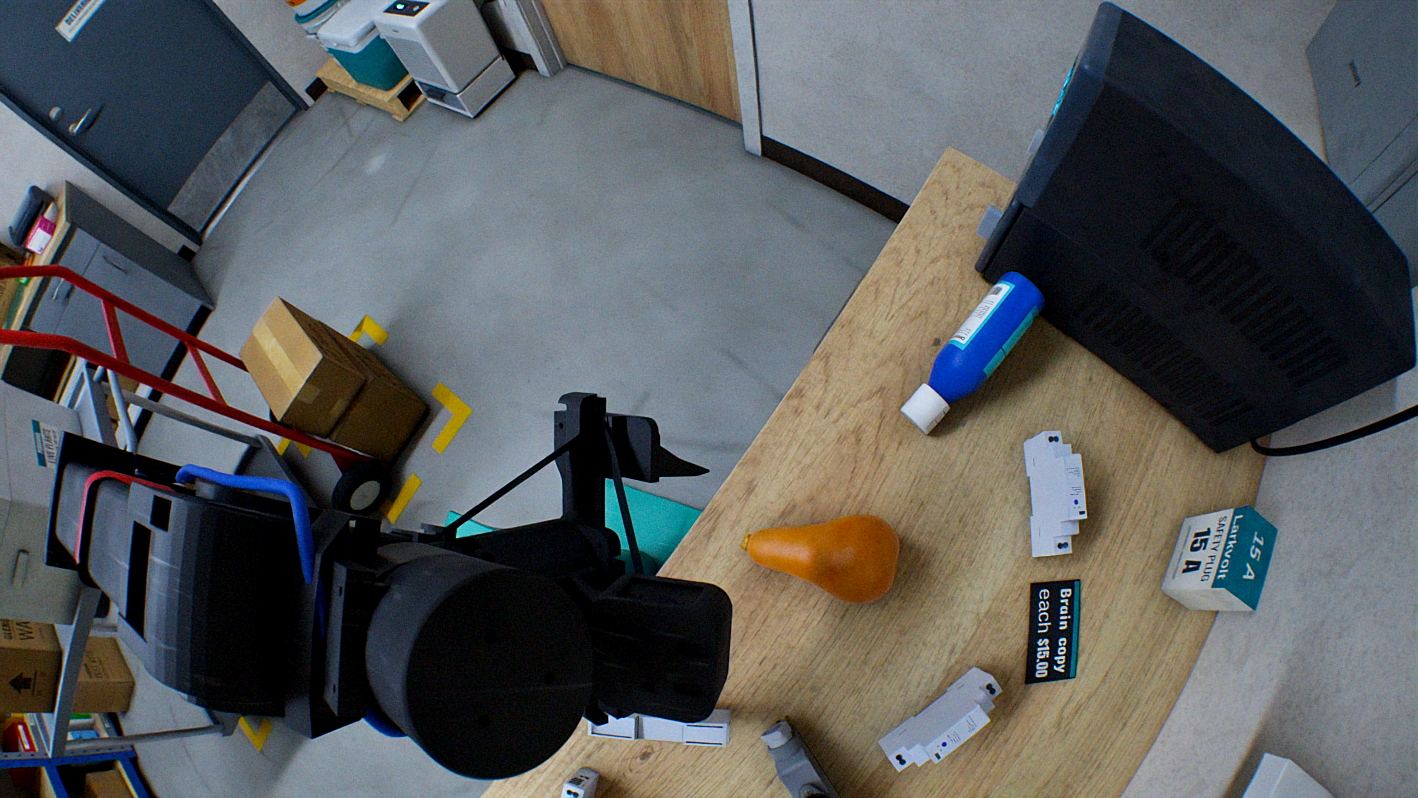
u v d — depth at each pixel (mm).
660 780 401
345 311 1751
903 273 490
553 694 144
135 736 883
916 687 389
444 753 116
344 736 1324
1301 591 238
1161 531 377
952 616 401
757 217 1562
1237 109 198
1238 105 198
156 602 113
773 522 449
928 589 411
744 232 1554
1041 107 830
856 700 396
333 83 2118
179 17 1380
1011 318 383
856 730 388
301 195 2020
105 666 1412
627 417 258
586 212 1670
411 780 1260
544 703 141
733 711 410
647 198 1645
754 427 1393
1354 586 178
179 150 1792
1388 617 130
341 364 1224
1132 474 398
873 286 491
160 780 1359
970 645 391
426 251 1750
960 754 364
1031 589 390
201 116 1797
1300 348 222
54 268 630
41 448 639
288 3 1627
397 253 1776
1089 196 301
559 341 1554
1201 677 314
